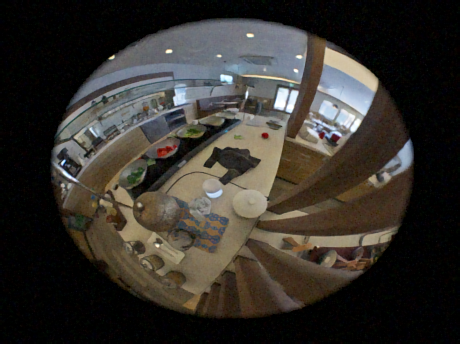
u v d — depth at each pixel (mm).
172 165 515
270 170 564
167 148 540
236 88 3998
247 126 998
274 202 326
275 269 67
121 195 374
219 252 261
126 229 240
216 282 140
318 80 245
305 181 183
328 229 57
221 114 975
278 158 642
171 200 305
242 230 335
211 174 534
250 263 190
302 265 55
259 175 537
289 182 1396
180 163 526
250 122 1086
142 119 1332
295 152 898
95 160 594
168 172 465
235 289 75
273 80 3202
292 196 213
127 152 1216
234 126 936
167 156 449
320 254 155
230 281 119
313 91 345
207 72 1944
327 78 799
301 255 205
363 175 66
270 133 908
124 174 357
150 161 534
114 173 1043
